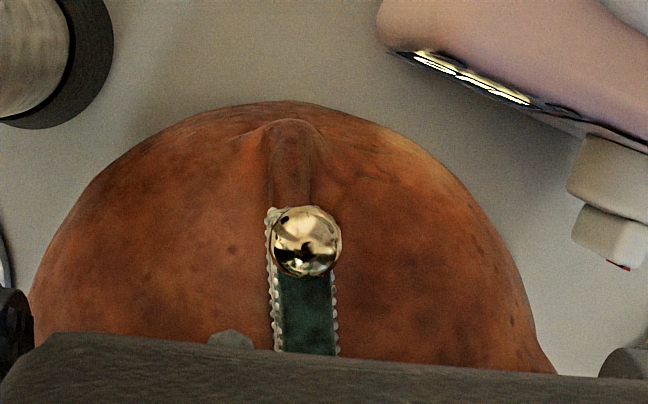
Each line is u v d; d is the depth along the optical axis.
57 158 0.195
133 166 0.146
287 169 0.127
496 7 0.163
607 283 0.248
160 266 0.133
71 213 0.151
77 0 0.169
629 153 0.197
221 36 0.204
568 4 0.167
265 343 0.130
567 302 0.245
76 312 0.134
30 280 0.196
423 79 0.223
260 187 0.138
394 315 0.140
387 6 0.199
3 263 0.191
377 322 0.138
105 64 0.189
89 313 0.133
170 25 0.200
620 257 0.198
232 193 0.139
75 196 0.198
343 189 0.145
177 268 0.133
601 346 0.250
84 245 0.138
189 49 0.202
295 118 0.156
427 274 0.146
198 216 0.137
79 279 0.136
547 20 0.166
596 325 0.249
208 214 0.137
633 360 0.131
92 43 0.174
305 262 0.106
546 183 0.238
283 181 0.124
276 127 0.139
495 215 0.234
